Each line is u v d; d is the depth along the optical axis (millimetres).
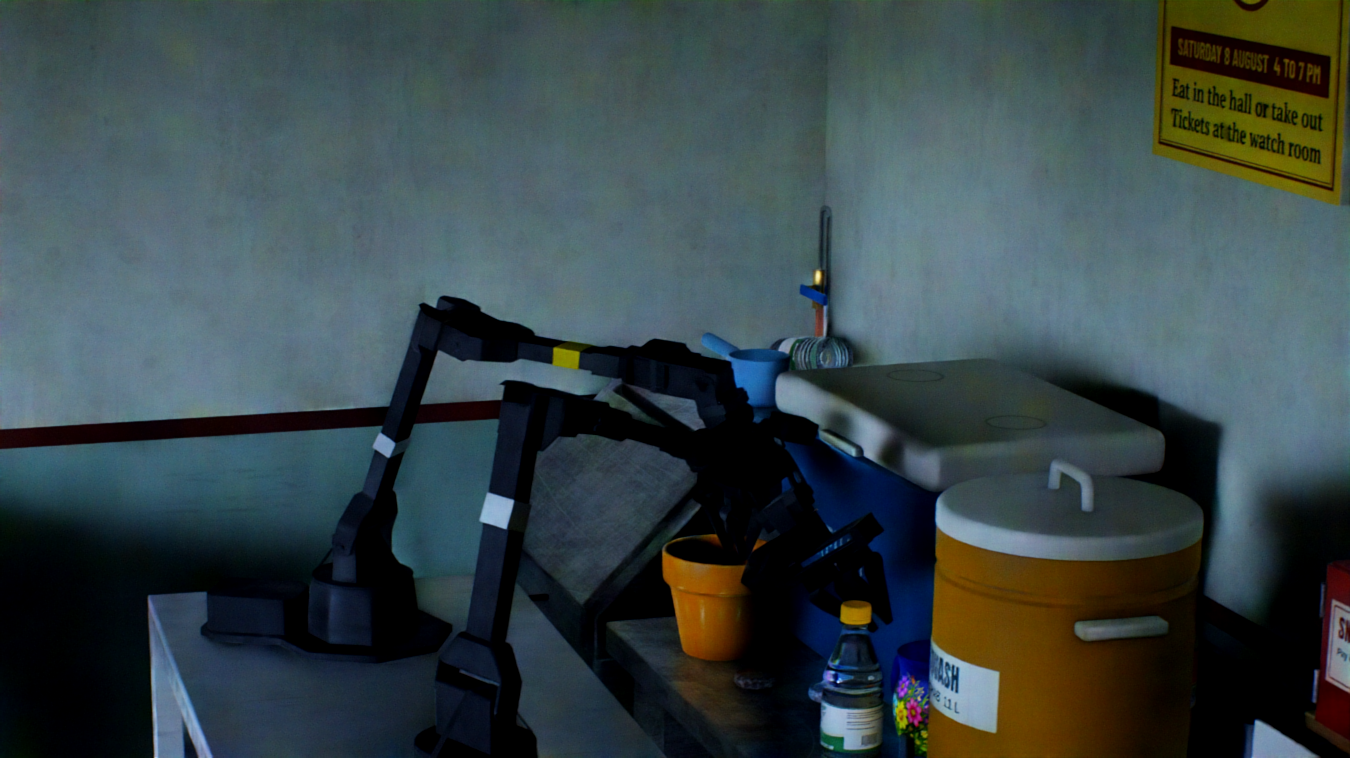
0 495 4023
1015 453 3058
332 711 3116
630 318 4273
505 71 4123
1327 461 2970
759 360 4038
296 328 4110
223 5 3968
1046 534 2634
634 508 3775
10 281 3959
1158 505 2734
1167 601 2669
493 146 4143
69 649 4108
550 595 3820
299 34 4013
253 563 4169
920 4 3931
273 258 4075
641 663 3361
